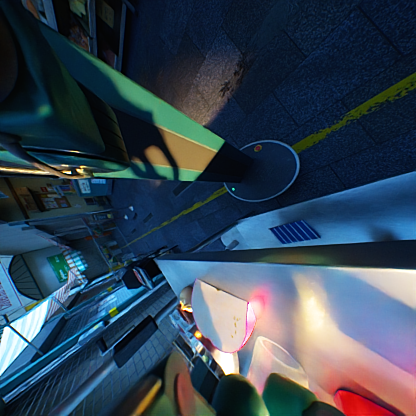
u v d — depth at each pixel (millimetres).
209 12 792
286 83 690
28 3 1024
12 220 3445
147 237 3569
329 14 534
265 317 149
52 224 4953
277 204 956
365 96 550
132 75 1469
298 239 572
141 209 3013
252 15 678
